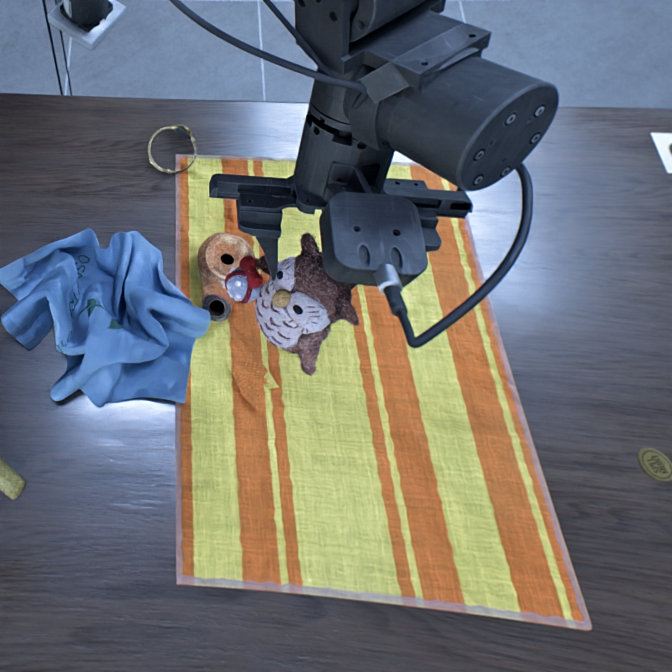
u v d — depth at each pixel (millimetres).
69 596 548
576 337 642
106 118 757
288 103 765
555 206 703
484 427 604
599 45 1808
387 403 611
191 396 612
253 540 563
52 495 578
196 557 558
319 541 563
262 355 629
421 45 309
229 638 536
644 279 668
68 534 566
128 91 1760
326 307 446
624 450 600
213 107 763
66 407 609
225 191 429
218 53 1818
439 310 650
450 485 583
